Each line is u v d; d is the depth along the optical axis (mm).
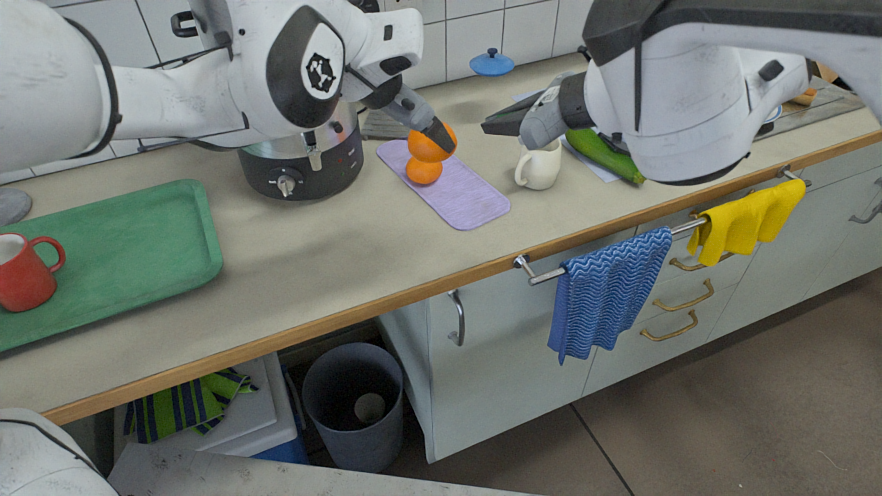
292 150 902
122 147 1103
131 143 1105
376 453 1428
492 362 1170
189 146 1141
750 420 1610
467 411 1277
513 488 1484
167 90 491
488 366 1175
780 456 1529
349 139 960
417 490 794
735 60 387
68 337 783
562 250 927
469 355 1111
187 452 845
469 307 998
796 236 1389
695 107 389
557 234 914
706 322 1524
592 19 395
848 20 262
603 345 1064
